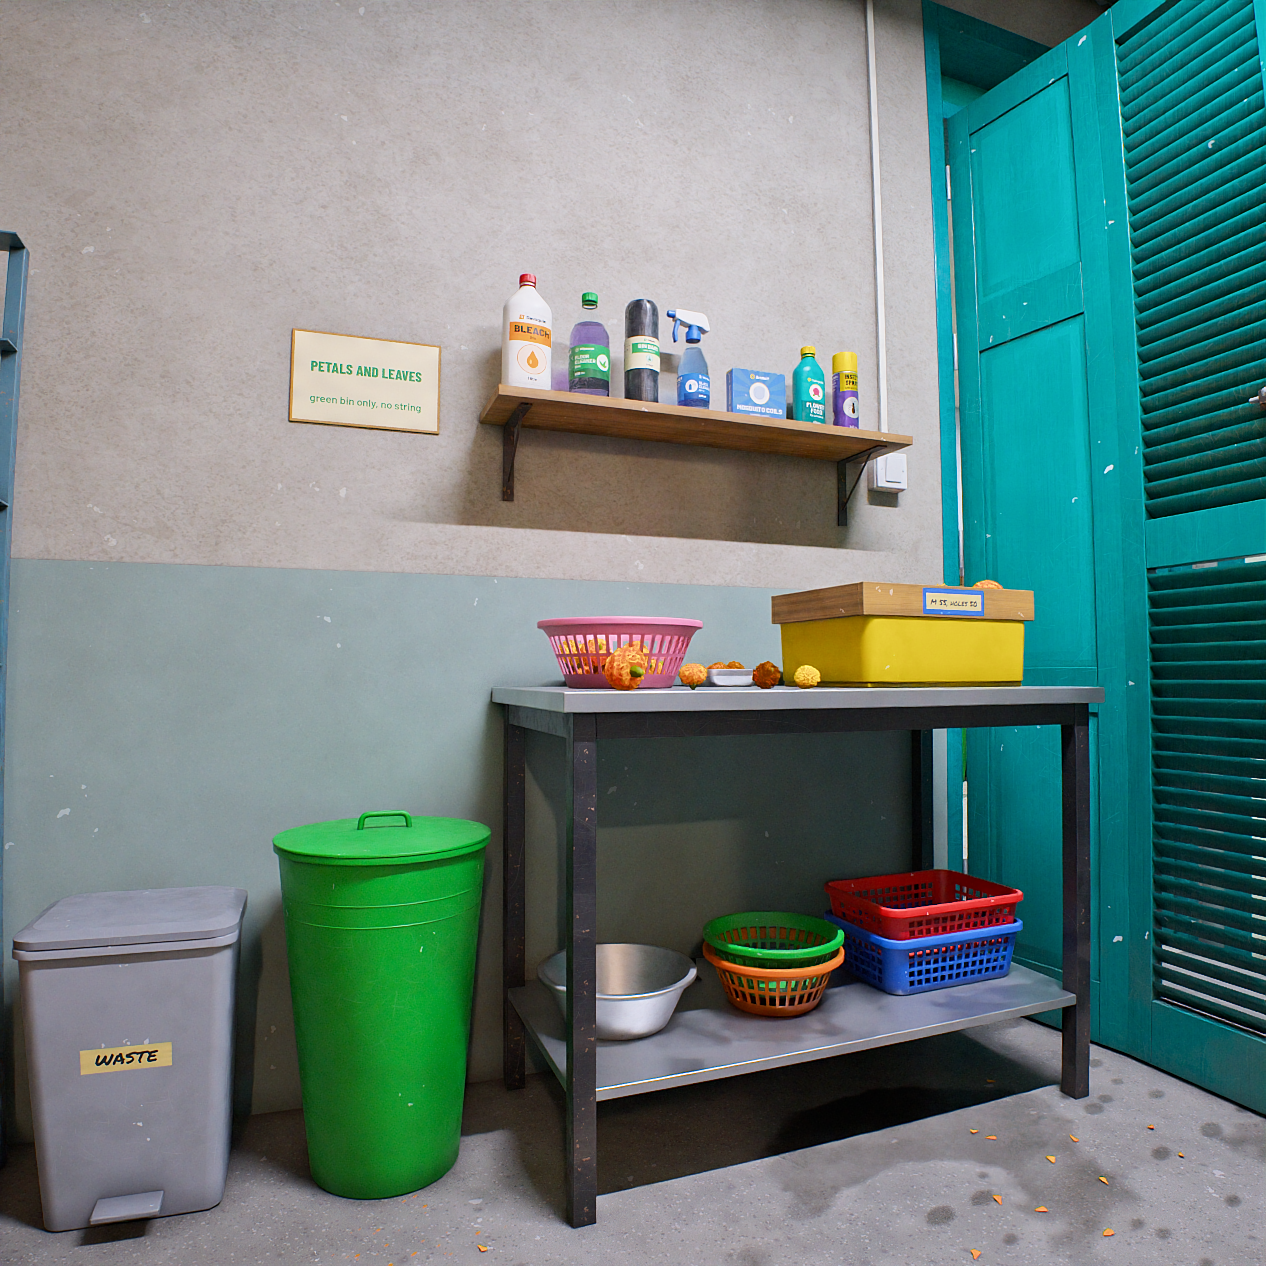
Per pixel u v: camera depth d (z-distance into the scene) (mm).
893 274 2085
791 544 1943
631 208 1837
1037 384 1932
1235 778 1513
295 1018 1294
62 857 1401
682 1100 1564
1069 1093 1546
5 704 1331
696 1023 1444
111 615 1445
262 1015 1502
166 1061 1181
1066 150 1869
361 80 1639
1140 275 1720
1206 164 1566
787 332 1965
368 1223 1187
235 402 1535
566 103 1794
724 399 1898
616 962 1581
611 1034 1368
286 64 1588
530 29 1771
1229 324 1538
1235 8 1503
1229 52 1523
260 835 1516
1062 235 1876
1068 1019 1556
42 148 1432
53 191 1437
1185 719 1611
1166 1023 1620
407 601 1629
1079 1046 1538
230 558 1522
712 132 1919
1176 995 1614
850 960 1672
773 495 1932
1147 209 1689
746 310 1929
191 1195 1192
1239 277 1511
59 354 1433
